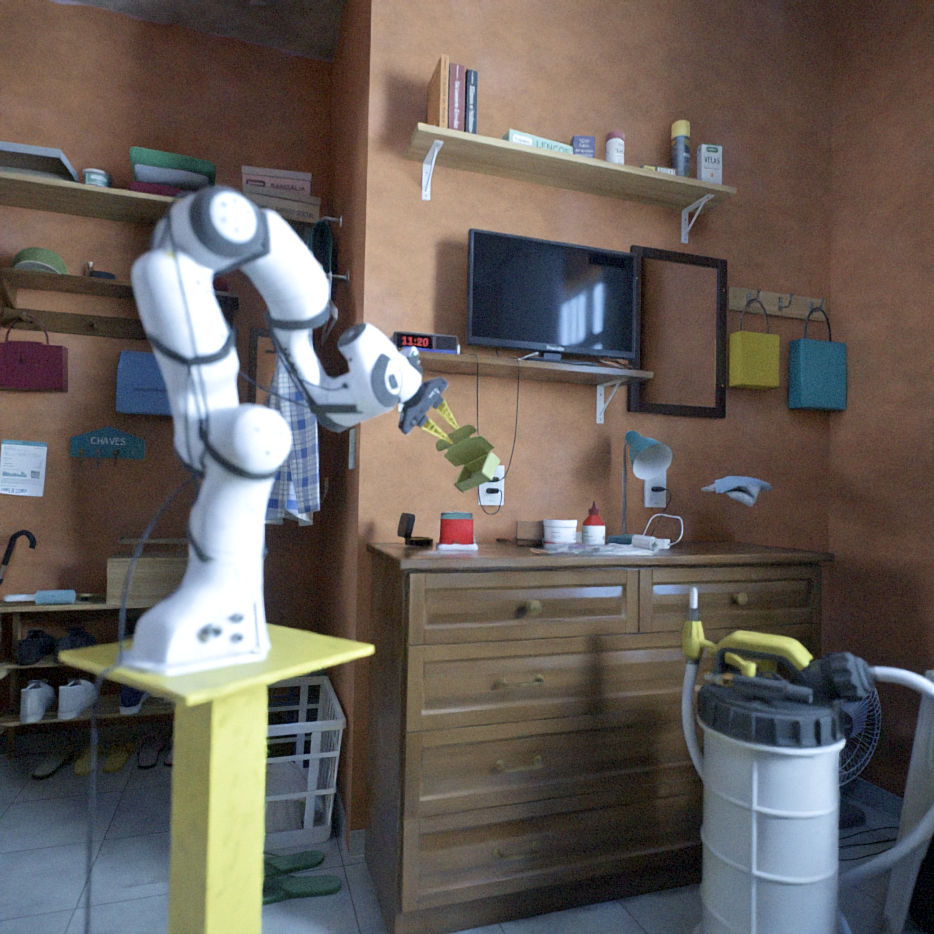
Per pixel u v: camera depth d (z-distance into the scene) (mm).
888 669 1238
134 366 2602
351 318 2100
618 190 2078
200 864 976
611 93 2139
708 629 1702
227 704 992
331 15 2619
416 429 1908
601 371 1891
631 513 2132
